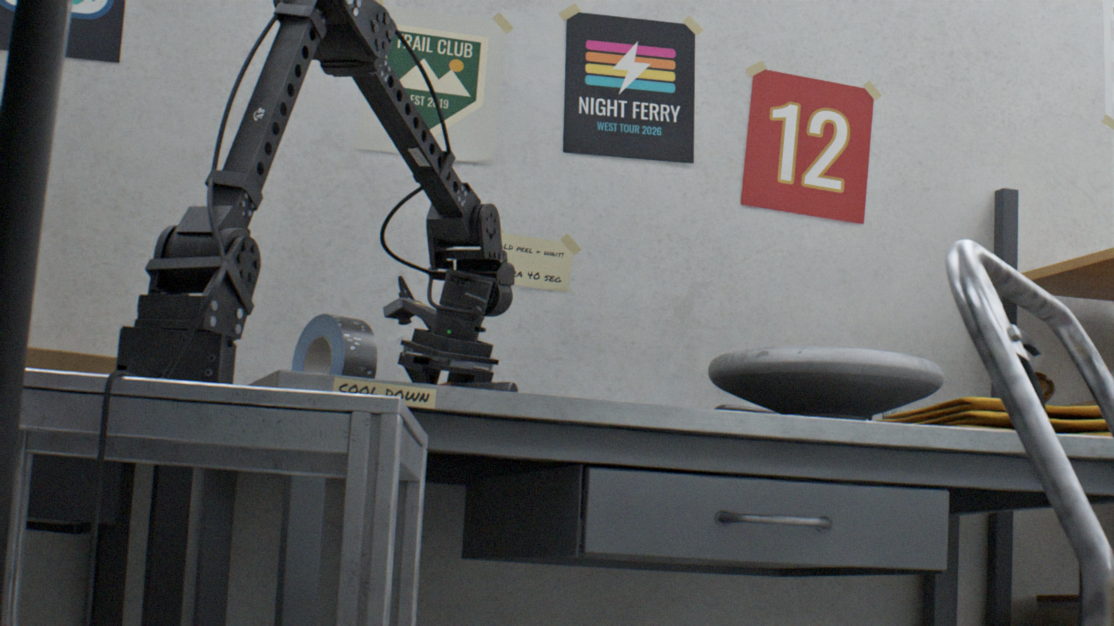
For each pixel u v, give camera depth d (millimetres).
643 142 3281
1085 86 3632
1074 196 3560
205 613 2758
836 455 2539
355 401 1756
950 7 3570
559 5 3293
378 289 3050
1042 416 1274
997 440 2586
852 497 2527
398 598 2036
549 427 2410
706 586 3112
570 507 2434
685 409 2441
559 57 3268
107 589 2716
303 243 3026
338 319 2791
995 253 3448
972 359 3397
